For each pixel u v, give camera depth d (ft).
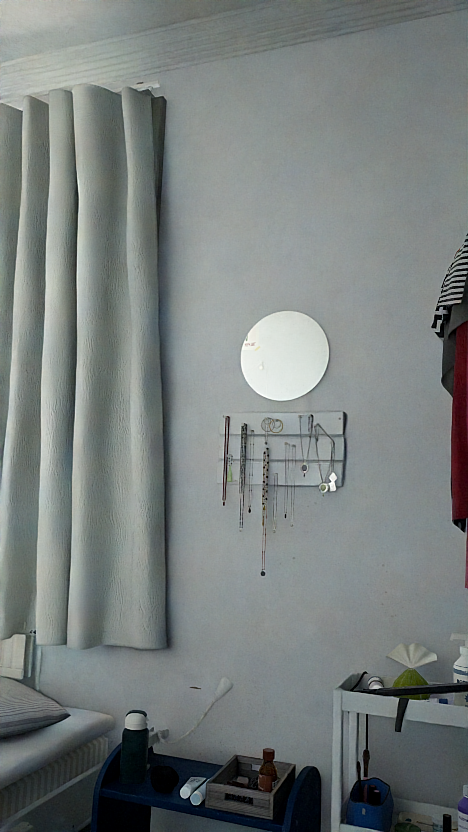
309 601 6.838
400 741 6.370
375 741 6.444
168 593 7.369
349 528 6.804
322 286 7.261
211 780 5.690
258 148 7.757
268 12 7.484
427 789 6.236
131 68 8.400
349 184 7.319
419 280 6.915
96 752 6.966
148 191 7.699
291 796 5.488
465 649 5.646
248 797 5.774
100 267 7.541
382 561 6.651
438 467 6.595
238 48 7.948
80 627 7.082
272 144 7.703
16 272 7.835
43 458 7.429
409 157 7.133
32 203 7.900
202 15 7.571
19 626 7.600
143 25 7.765
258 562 7.075
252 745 6.832
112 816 6.082
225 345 7.552
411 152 7.133
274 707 6.810
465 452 5.922
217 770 6.416
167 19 7.655
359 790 5.997
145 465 7.232
